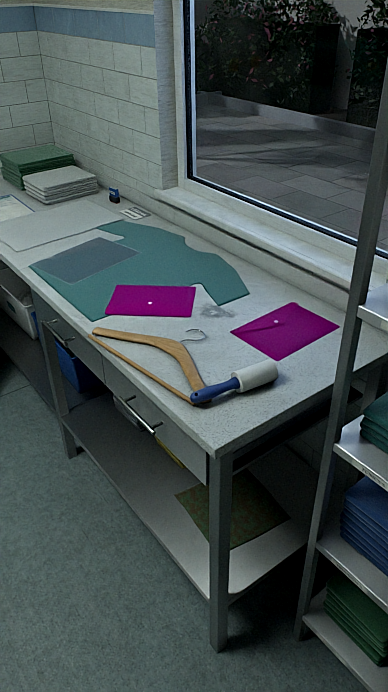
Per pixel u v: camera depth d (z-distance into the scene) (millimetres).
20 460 2328
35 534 2018
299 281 1670
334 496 1837
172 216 2122
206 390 1221
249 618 1744
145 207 2265
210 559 1428
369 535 1314
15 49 2510
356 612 1475
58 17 2325
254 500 1827
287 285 1700
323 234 1657
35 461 2322
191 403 1228
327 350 1406
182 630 1715
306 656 1645
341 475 1864
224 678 1597
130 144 2216
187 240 1998
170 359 1384
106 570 1892
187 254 1891
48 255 1909
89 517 2078
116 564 1911
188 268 1803
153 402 1354
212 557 1412
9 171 2535
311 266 1594
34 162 2454
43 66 2605
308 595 1543
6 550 1964
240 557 1651
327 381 1300
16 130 2673
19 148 2721
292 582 1845
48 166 2505
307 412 1428
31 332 2622
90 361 1632
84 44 2231
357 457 1164
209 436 1152
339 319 1530
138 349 1423
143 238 2013
